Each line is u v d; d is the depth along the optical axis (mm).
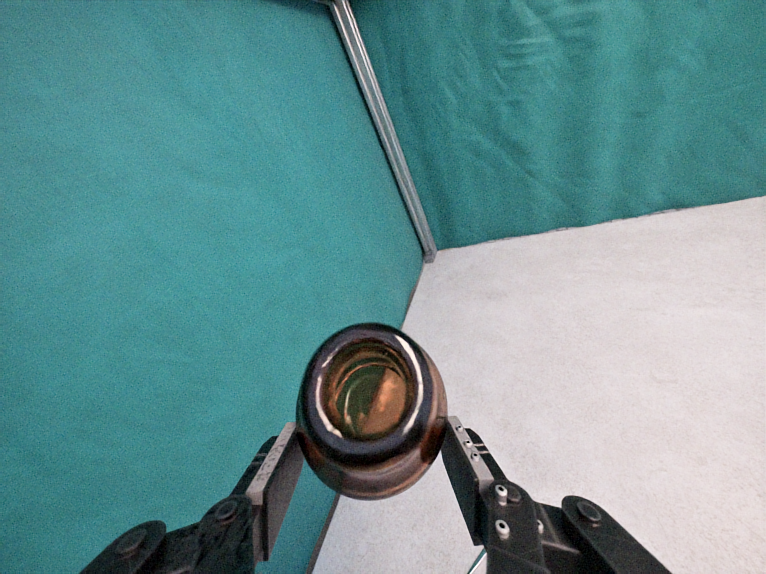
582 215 742
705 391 364
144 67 278
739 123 523
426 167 812
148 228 268
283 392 380
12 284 192
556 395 439
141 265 257
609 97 564
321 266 490
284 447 90
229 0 378
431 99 682
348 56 666
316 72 537
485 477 76
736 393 349
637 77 535
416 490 415
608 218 731
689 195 632
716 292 462
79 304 219
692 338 421
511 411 448
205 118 330
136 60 273
